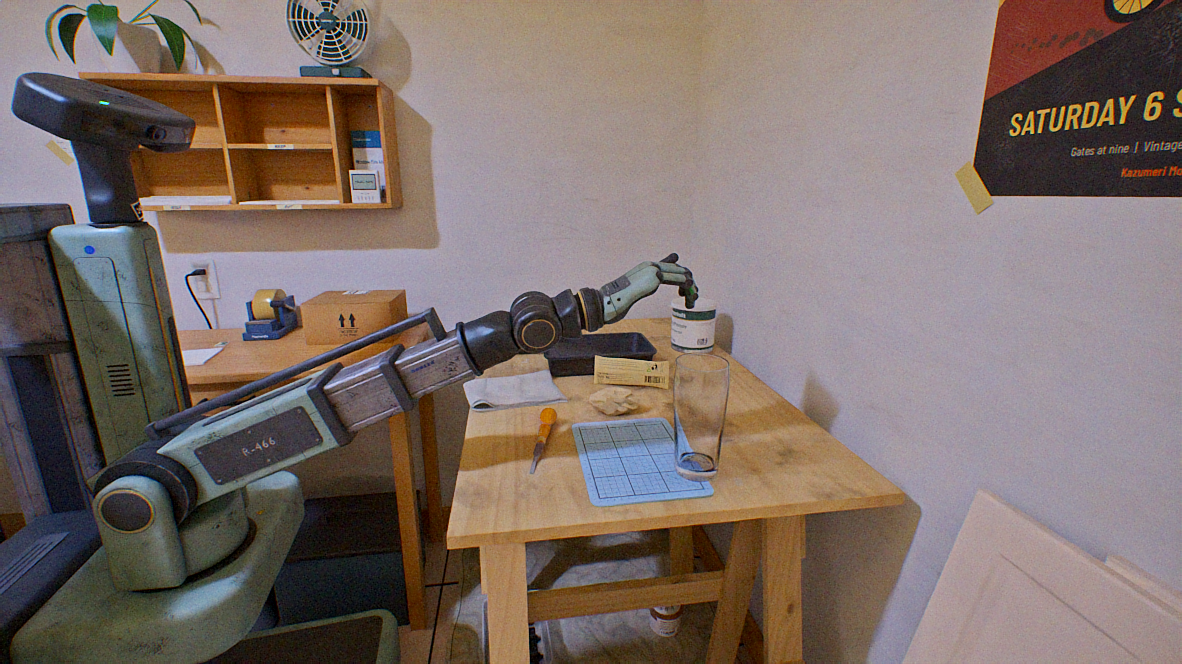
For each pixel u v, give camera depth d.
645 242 1.592
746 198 1.228
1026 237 0.562
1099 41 0.486
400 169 1.440
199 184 1.361
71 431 0.789
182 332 1.408
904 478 0.754
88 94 0.677
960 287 0.648
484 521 0.648
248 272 1.448
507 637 0.816
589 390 1.057
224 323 1.472
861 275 0.832
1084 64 0.499
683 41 1.465
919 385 0.720
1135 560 0.473
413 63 1.380
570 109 1.466
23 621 0.618
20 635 0.603
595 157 1.508
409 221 1.477
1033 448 0.563
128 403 0.793
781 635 0.883
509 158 1.474
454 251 1.516
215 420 0.690
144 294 0.770
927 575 0.718
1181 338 0.434
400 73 1.381
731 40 1.277
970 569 0.581
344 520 1.394
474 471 0.761
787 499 0.691
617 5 1.417
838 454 0.805
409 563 1.292
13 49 1.248
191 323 1.460
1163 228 0.444
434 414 1.630
